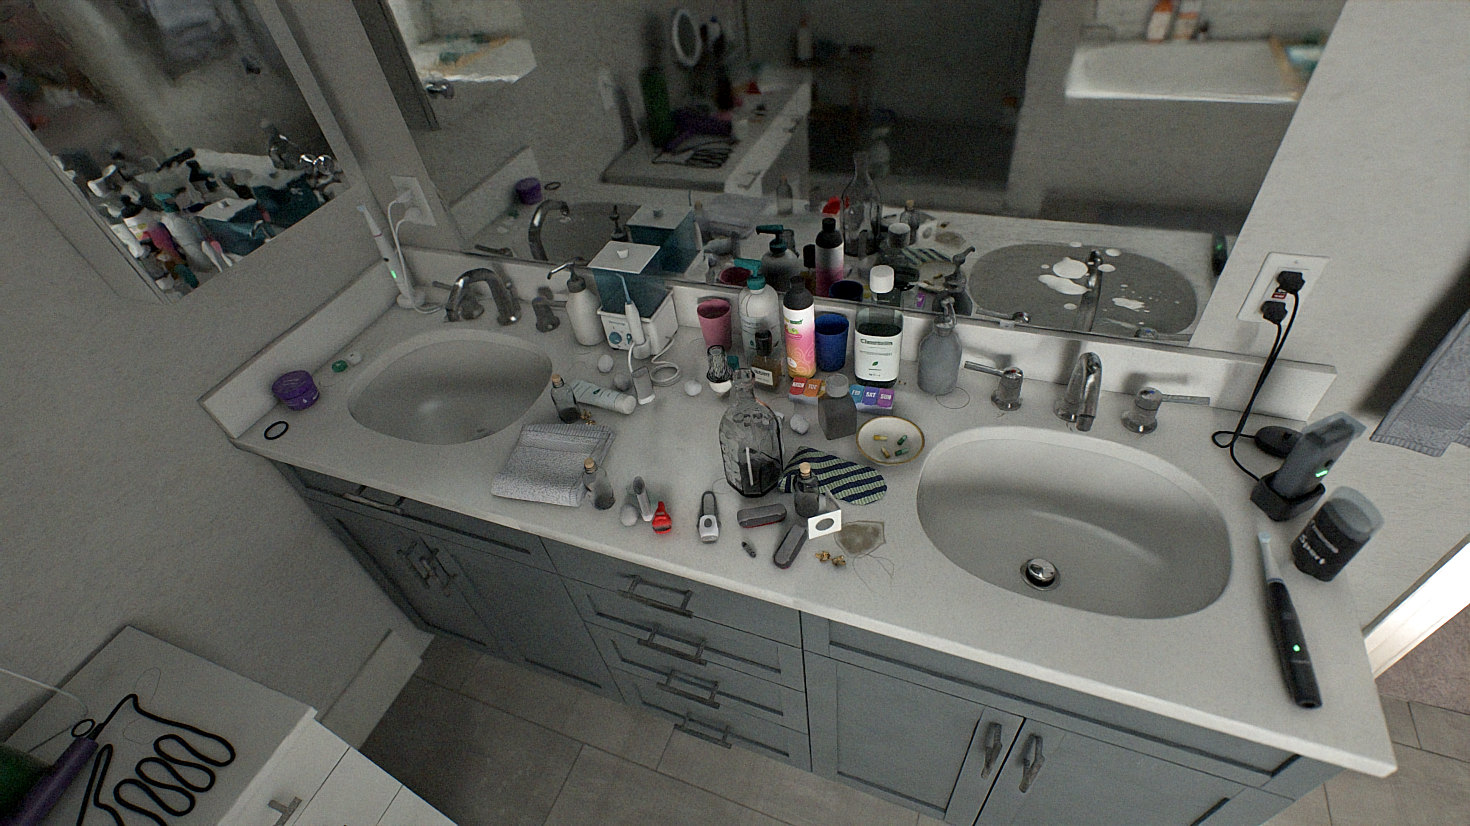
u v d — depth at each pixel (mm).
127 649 1171
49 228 1024
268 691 1087
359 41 1257
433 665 1920
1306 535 881
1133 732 927
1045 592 1105
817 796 1581
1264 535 915
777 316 1251
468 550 1339
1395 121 801
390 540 1488
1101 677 830
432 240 1566
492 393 1592
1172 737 906
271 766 1013
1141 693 812
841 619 942
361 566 1690
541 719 1778
